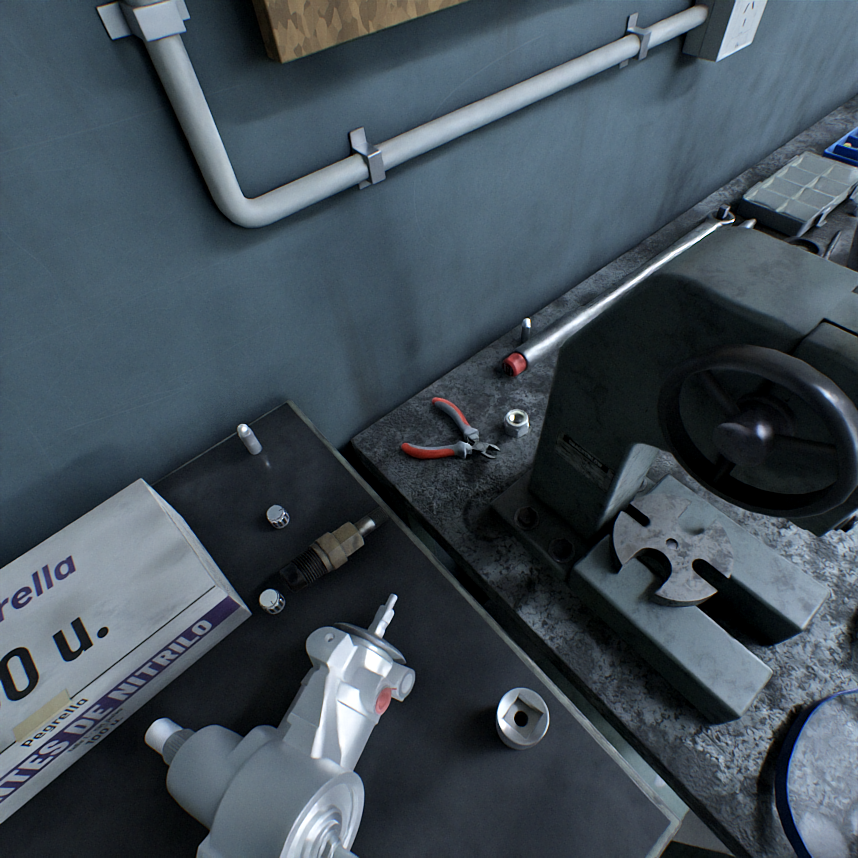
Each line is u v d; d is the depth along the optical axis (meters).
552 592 0.499
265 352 0.472
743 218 0.856
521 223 0.612
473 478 0.581
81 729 0.312
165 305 0.382
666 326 0.279
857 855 0.373
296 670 0.355
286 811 0.232
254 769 0.252
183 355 0.417
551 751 0.319
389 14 0.328
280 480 0.450
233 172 0.343
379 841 0.297
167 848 0.299
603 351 0.329
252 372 0.476
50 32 0.259
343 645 0.306
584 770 0.312
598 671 0.455
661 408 0.284
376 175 0.411
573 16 0.477
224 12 0.301
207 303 0.404
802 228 0.801
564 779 0.310
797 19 0.761
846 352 0.219
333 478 0.448
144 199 0.331
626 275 0.781
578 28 0.489
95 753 0.330
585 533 0.495
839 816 0.386
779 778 0.394
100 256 0.334
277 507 0.416
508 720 0.302
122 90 0.291
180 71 0.286
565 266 0.741
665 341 0.285
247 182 0.369
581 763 0.315
